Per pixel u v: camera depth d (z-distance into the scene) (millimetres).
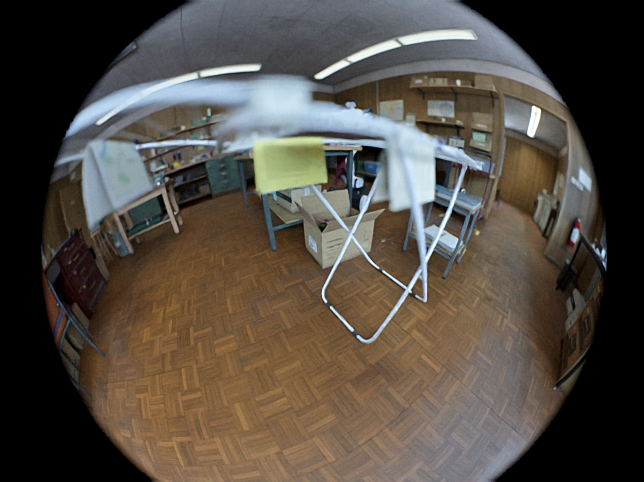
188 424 309
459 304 817
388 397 487
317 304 917
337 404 486
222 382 523
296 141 412
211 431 323
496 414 237
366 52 1561
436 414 374
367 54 1625
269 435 367
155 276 1075
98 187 100
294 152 421
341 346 705
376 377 568
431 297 896
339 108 3832
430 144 213
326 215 1320
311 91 3393
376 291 977
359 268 1157
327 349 696
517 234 1612
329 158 4168
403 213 1989
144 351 519
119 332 536
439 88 1513
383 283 1028
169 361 532
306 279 1084
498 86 712
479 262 1128
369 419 422
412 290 960
